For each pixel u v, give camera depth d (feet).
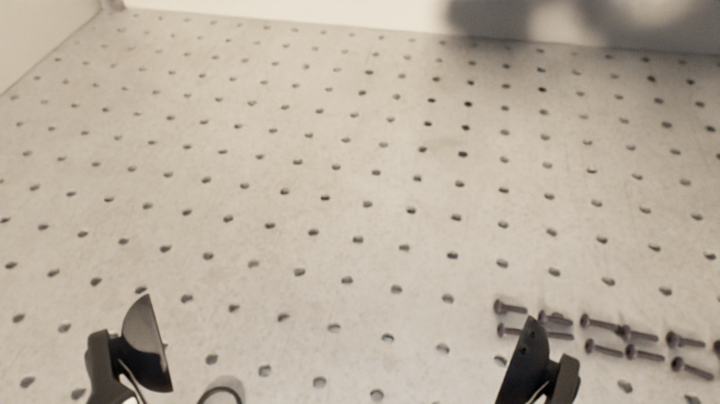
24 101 2.098
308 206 1.633
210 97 2.075
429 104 1.990
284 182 1.714
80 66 2.275
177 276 1.460
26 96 2.123
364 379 1.228
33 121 2.001
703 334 1.280
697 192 1.615
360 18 2.394
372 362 1.258
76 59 2.318
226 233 1.566
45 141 1.912
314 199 1.654
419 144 1.826
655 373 1.215
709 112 1.890
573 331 1.297
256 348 1.295
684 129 1.829
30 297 1.429
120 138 1.949
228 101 2.052
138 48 2.369
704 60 2.129
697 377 1.206
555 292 1.379
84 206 1.668
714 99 1.944
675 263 1.431
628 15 2.091
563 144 1.797
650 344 1.266
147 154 1.840
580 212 1.574
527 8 2.163
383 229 1.555
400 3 2.281
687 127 1.836
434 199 1.634
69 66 2.277
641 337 1.259
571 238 1.505
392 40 2.342
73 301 1.414
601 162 1.726
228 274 1.458
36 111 2.047
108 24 2.542
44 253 1.537
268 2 2.439
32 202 1.690
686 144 1.773
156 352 0.502
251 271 1.463
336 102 2.021
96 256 1.522
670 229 1.516
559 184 1.661
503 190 1.684
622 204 1.591
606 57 2.207
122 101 2.076
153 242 1.551
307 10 2.426
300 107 2.007
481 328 1.311
